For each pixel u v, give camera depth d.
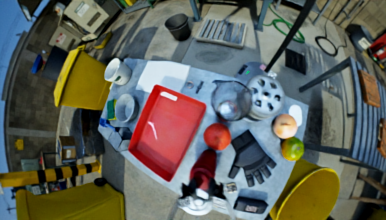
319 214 0.164
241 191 0.282
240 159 0.287
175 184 0.344
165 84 0.427
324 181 0.243
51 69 0.725
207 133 0.286
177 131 0.374
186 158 0.354
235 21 1.030
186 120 0.373
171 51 1.248
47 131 1.936
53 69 0.753
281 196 0.272
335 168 0.465
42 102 1.675
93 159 1.328
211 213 0.772
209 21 1.139
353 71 0.183
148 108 0.398
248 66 0.808
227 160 0.319
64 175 0.675
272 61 0.612
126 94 0.422
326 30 0.691
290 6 0.924
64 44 1.809
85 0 1.078
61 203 0.397
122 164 1.136
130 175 1.077
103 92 0.912
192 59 1.142
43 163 0.791
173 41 1.280
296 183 0.252
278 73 0.867
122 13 2.204
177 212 0.851
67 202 0.462
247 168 0.277
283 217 0.299
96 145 1.172
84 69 0.641
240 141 0.303
